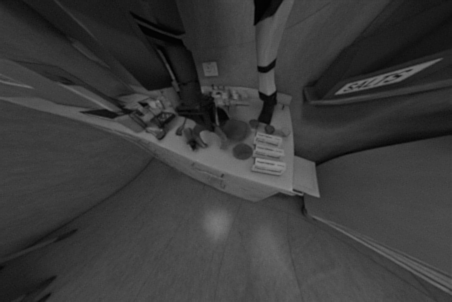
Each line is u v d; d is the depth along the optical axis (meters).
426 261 0.439
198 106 0.210
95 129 0.955
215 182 0.724
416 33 0.340
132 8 0.121
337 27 0.349
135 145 1.199
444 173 0.434
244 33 0.395
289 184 0.277
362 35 0.349
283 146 0.367
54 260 0.942
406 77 0.293
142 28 0.139
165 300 0.708
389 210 0.473
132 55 0.130
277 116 0.485
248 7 0.365
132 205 1.064
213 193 1.116
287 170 0.306
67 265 0.907
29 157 0.867
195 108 0.209
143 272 0.781
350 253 0.762
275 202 0.980
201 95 0.221
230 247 0.769
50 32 0.852
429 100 0.448
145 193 1.135
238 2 0.368
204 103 0.220
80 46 0.866
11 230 0.957
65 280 0.867
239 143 0.393
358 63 0.364
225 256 0.743
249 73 0.506
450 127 0.506
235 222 0.899
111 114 0.638
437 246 0.428
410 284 0.743
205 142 0.411
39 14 0.842
